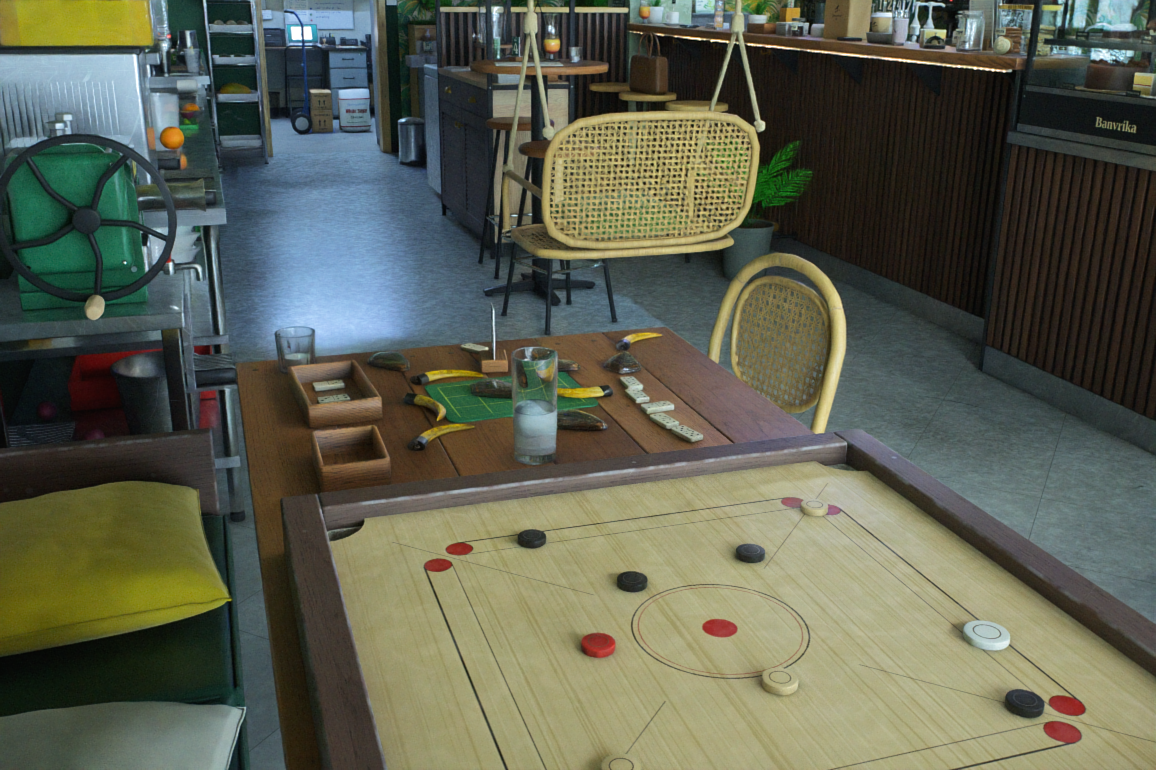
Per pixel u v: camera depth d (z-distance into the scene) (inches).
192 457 81.06
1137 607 105.44
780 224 244.59
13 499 78.10
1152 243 137.49
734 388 73.10
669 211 163.24
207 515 82.24
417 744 35.30
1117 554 115.38
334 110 482.05
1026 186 157.69
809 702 37.57
